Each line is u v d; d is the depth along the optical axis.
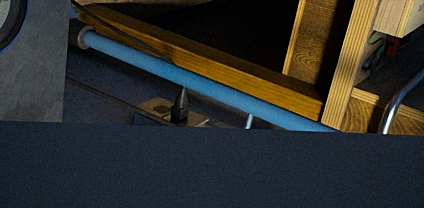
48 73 0.390
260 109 0.802
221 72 1.241
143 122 1.124
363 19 1.036
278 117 0.790
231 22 1.891
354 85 1.094
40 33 0.372
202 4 1.966
